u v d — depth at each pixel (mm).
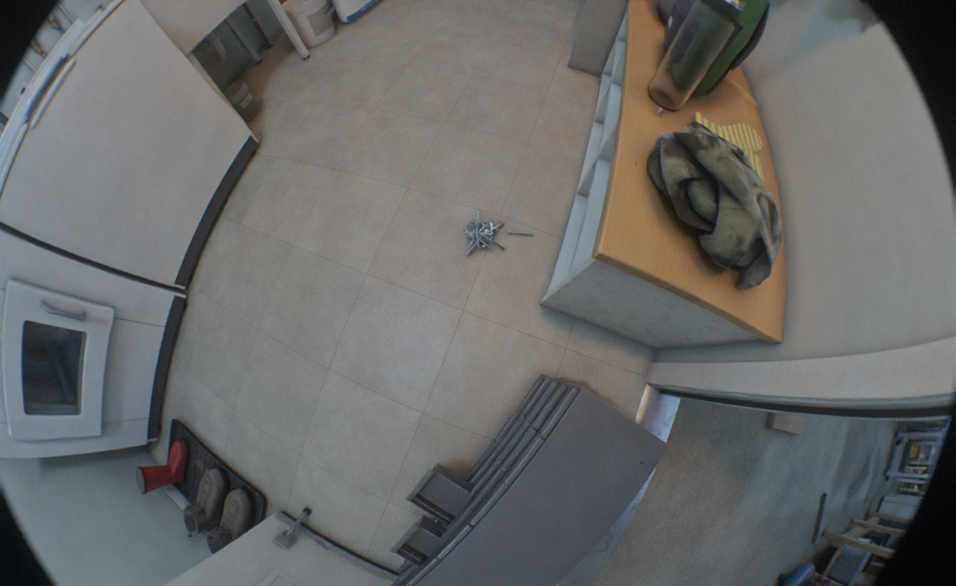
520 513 416
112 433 479
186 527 522
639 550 637
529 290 818
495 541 406
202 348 821
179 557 404
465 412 761
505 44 1040
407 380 783
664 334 603
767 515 585
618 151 392
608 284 476
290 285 850
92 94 200
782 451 646
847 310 183
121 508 365
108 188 395
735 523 608
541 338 791
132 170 460
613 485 417
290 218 897
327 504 713
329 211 893
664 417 722
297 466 738
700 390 516
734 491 643
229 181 895
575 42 864
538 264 832
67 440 257
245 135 855
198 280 874
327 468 737
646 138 396
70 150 211
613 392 752
